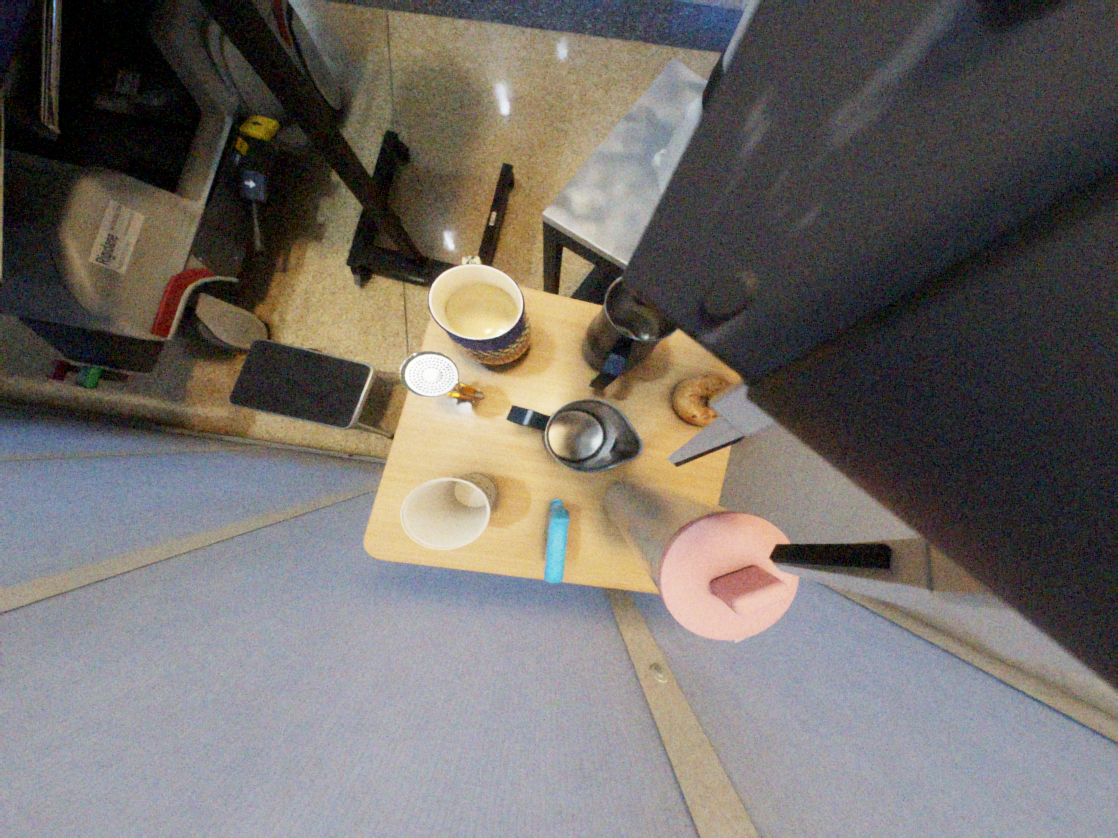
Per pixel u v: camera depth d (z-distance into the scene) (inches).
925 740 8.46
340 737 6.05
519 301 8.62
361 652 8.21
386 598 10.71
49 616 7.66
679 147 15.00
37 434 23.84
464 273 8.52
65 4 27.49
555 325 12.38
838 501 22.40
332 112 38.49
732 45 11.10
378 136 40.23
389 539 11.28
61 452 20.44
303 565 11.87
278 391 29.58
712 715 8.05
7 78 26.09
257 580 10.48
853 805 6.39
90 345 26.81
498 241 41.93
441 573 13.06
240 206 30.70
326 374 30.21
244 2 14.92
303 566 11.81
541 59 43.58
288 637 8.29
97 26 29.10
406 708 6.87
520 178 42.62
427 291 40.45
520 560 11.90
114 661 6.80
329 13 39.90
